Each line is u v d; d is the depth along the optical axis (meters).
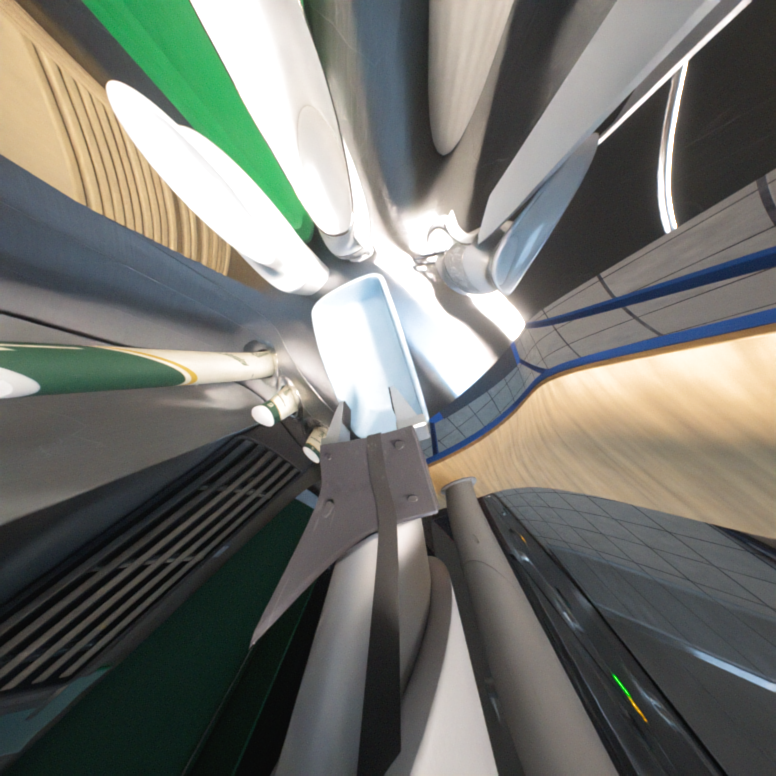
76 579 0.440
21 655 0.485
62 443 0.266
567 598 1.271
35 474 0.252
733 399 0.252
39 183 0.273
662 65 0.093
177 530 0.412
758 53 0.194
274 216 0.168
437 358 0.294
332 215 0.189
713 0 0.072
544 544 1.823
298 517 1.746
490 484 0.376
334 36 0.197
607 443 0.291
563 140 0.080
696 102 0.196
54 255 0.300
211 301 0.295
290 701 1.569
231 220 0.173
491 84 0.191
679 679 1.554
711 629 1.568
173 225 0.240
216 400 0.326
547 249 0.212
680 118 0.197
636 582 1.652
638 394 0.255
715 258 0.908
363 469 0.092
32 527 0.266
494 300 0.246
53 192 0.274
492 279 0.112
